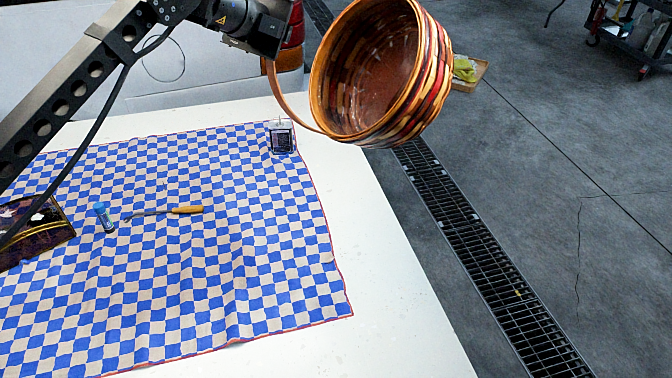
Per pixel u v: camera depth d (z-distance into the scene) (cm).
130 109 174.3
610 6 482.4
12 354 91.7
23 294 102.4
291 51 182.0
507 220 244.0
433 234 236.1
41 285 104.3
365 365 90.5
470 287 211.3
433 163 283.8
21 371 89.0
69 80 45.4
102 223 113.7
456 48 402.9
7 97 155.5
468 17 457.0
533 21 450.3
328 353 92.3
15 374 88.6
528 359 206.2
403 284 105.2
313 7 476.7
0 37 145.4
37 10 146.1
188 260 108.6
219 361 90.9
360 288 104.3
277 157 140.1
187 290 102.3
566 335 192.7
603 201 255.3
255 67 182.1
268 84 188.7
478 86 352.3
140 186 129.5
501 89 348.9
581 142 297.5
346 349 93.0
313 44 408.0
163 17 49.9
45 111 44.7
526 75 366.0
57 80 45.4
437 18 454.5
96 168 136.0
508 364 183.3
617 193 260.3
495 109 327.4
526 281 213.6
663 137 302.3
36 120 44.3
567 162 281.6
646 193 260.5
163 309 99.7
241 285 103.9
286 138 136.8
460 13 464.9
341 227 118.7
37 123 47.4
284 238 115.6
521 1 492.0
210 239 115.2
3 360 90.7
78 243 113.8
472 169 276.3
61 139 147.2
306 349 93.0
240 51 175.4
